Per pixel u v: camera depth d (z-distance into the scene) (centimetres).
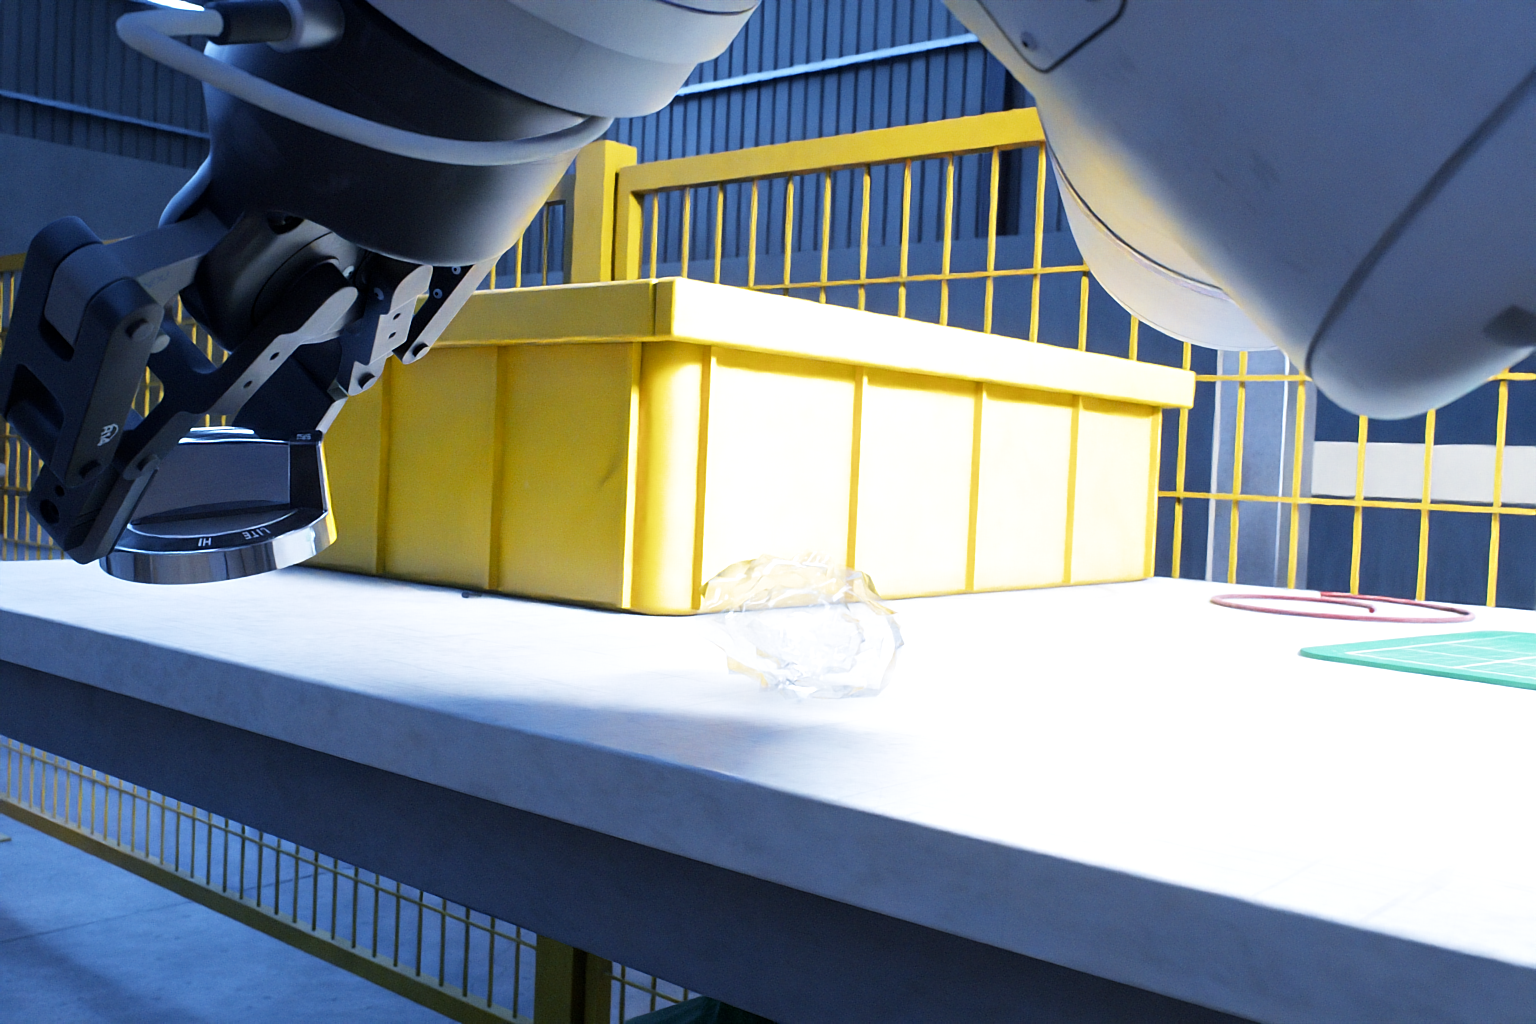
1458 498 202.9
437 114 27.0
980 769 39.0
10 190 1859.5
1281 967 27.7
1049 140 28.1
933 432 89.8
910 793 35.8
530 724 42.7
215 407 31.8
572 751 40.8
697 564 73.5
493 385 79.8
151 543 35.5
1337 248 18.2
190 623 62.6
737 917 40.7
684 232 161.7
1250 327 32.9
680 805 38.0
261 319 31.5
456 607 73.6
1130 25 18.7
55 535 34.1
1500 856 32.1
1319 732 47.3
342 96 26.9
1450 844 33.0
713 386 73.2
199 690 54.2
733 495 75.8
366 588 81.4
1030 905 31.2
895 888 33.5
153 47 22.7
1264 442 169.2
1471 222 16.9
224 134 28.4
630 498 73.1
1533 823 35.4
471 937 253.2
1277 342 21.2
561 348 77.1
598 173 167.5
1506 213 16.6
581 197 169.4
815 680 53.9
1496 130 16.3
